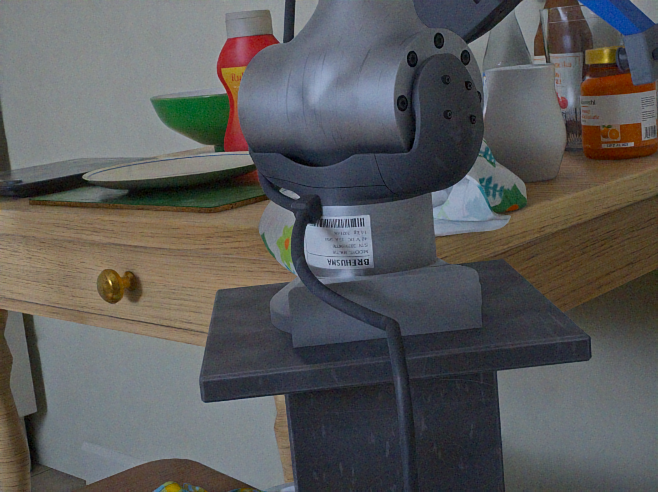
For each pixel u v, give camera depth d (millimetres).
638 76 765
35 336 2370
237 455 1965
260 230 845
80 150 2107
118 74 1975
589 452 1442
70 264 1114
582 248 958
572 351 466
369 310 465
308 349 484
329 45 500
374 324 463
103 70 2003
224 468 2000
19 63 2191
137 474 1165
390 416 503
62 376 2327
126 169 1191
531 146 931
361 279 487
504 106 937
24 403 2341
